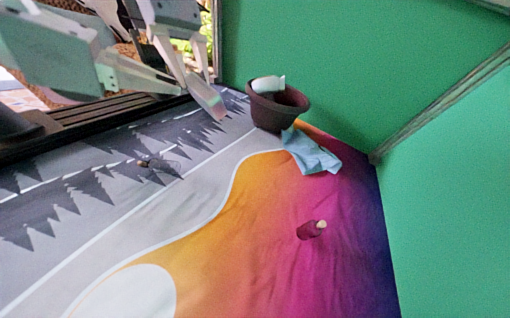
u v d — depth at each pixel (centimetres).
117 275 22.1
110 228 25.7
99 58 15.9
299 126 71.9
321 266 31.2
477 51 37.4
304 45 54.8
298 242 33.5
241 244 30.0
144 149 39.0
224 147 47.9
